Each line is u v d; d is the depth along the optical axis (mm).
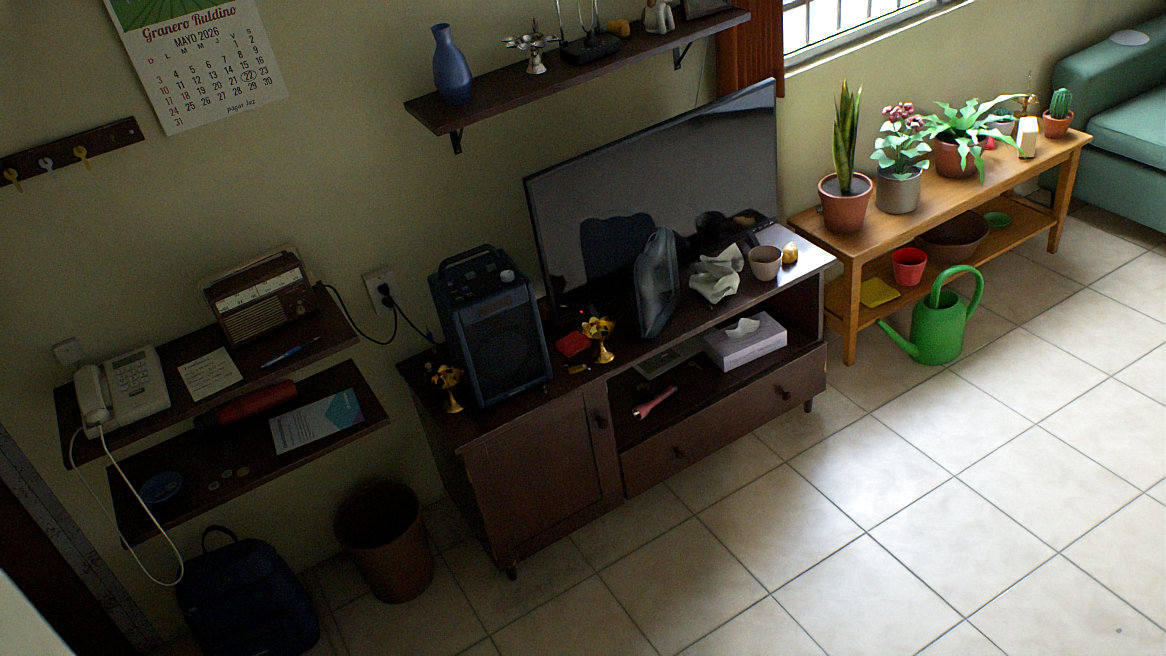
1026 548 2335
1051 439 2606
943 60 2979
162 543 2334
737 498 2599
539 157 2361
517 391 2194
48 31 1687
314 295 2066
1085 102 3159
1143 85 3288
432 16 2040
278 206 2067
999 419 2695
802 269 2445
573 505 2427
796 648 2205
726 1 2257
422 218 2270
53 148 1768
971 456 2599
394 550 2336
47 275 1887
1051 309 3048
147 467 2130
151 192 1913
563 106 2325
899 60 2874
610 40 2148
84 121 1787
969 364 2897
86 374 1896
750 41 2427
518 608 2411
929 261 3113
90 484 2156
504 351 2123
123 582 2331
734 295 2397
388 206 2207
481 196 2327
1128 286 3085
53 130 1767
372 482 2593
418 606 2463
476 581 2500
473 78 2153
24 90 1712
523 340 2161
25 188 1790
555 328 2395
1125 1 3329
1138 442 2554
